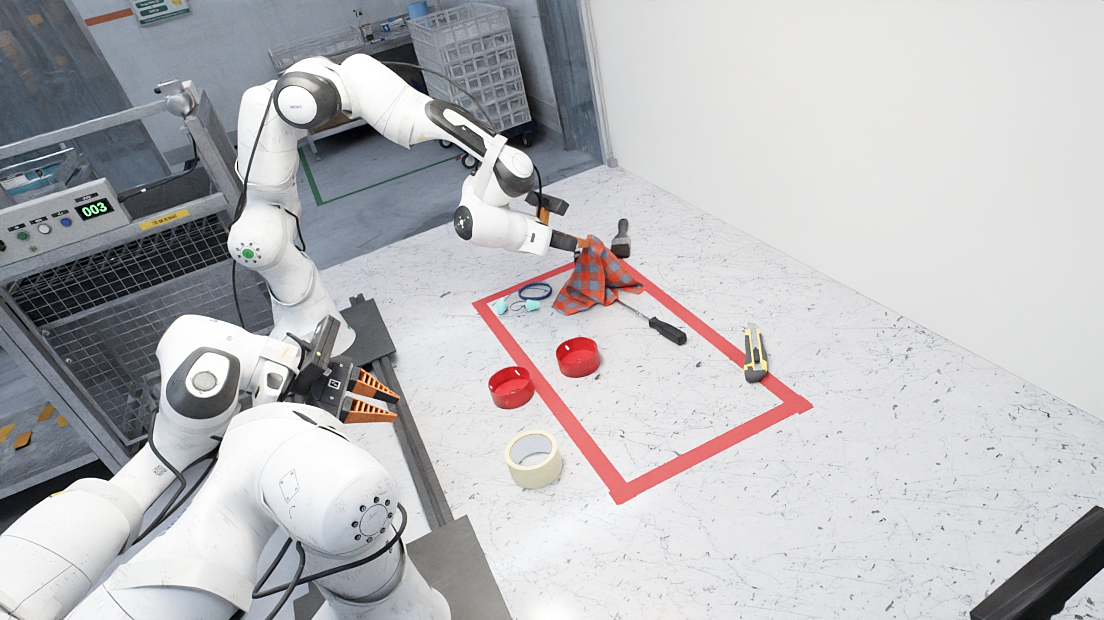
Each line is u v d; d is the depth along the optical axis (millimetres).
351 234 4440
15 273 2144
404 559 827
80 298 2317
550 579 989
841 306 1384
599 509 1077
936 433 1065
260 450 701
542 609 951
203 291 2977
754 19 1369
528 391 1328
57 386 2357
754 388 1235
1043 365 1074
